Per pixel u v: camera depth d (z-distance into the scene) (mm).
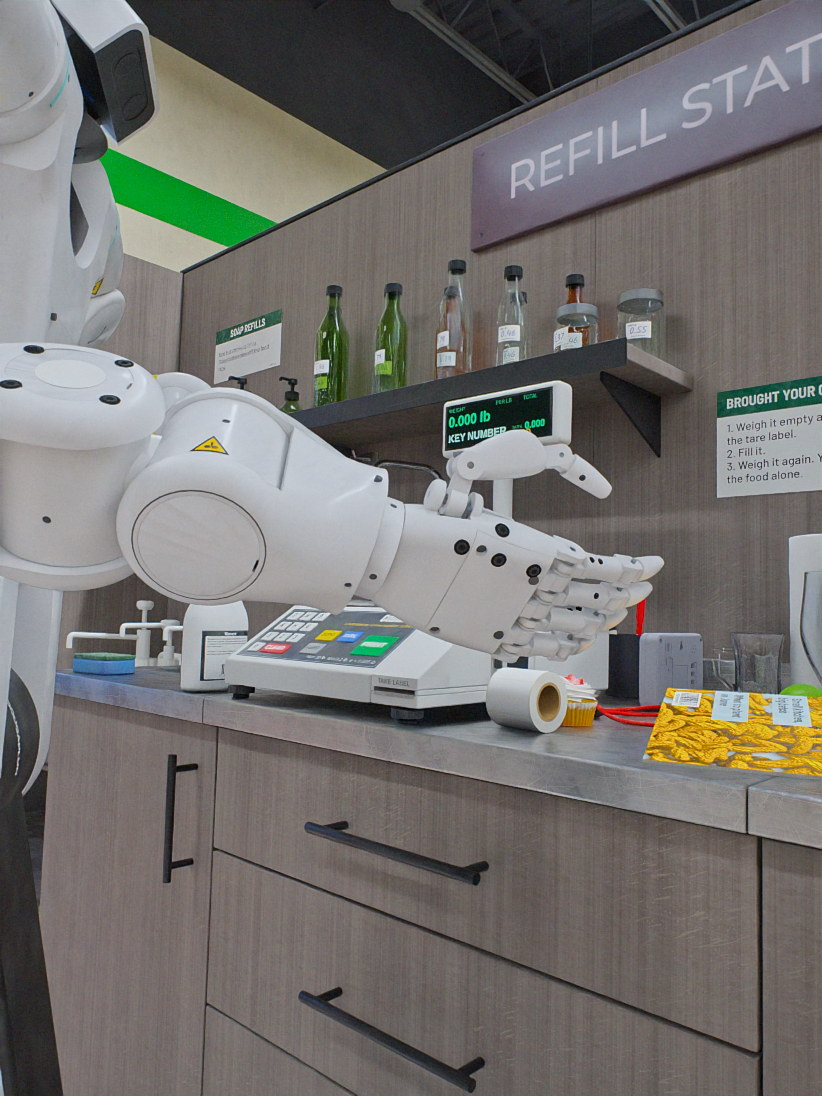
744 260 1318
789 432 1248
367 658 969
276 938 1001
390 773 893
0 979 531
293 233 2144
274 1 5626
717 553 1313
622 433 1445
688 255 1385
